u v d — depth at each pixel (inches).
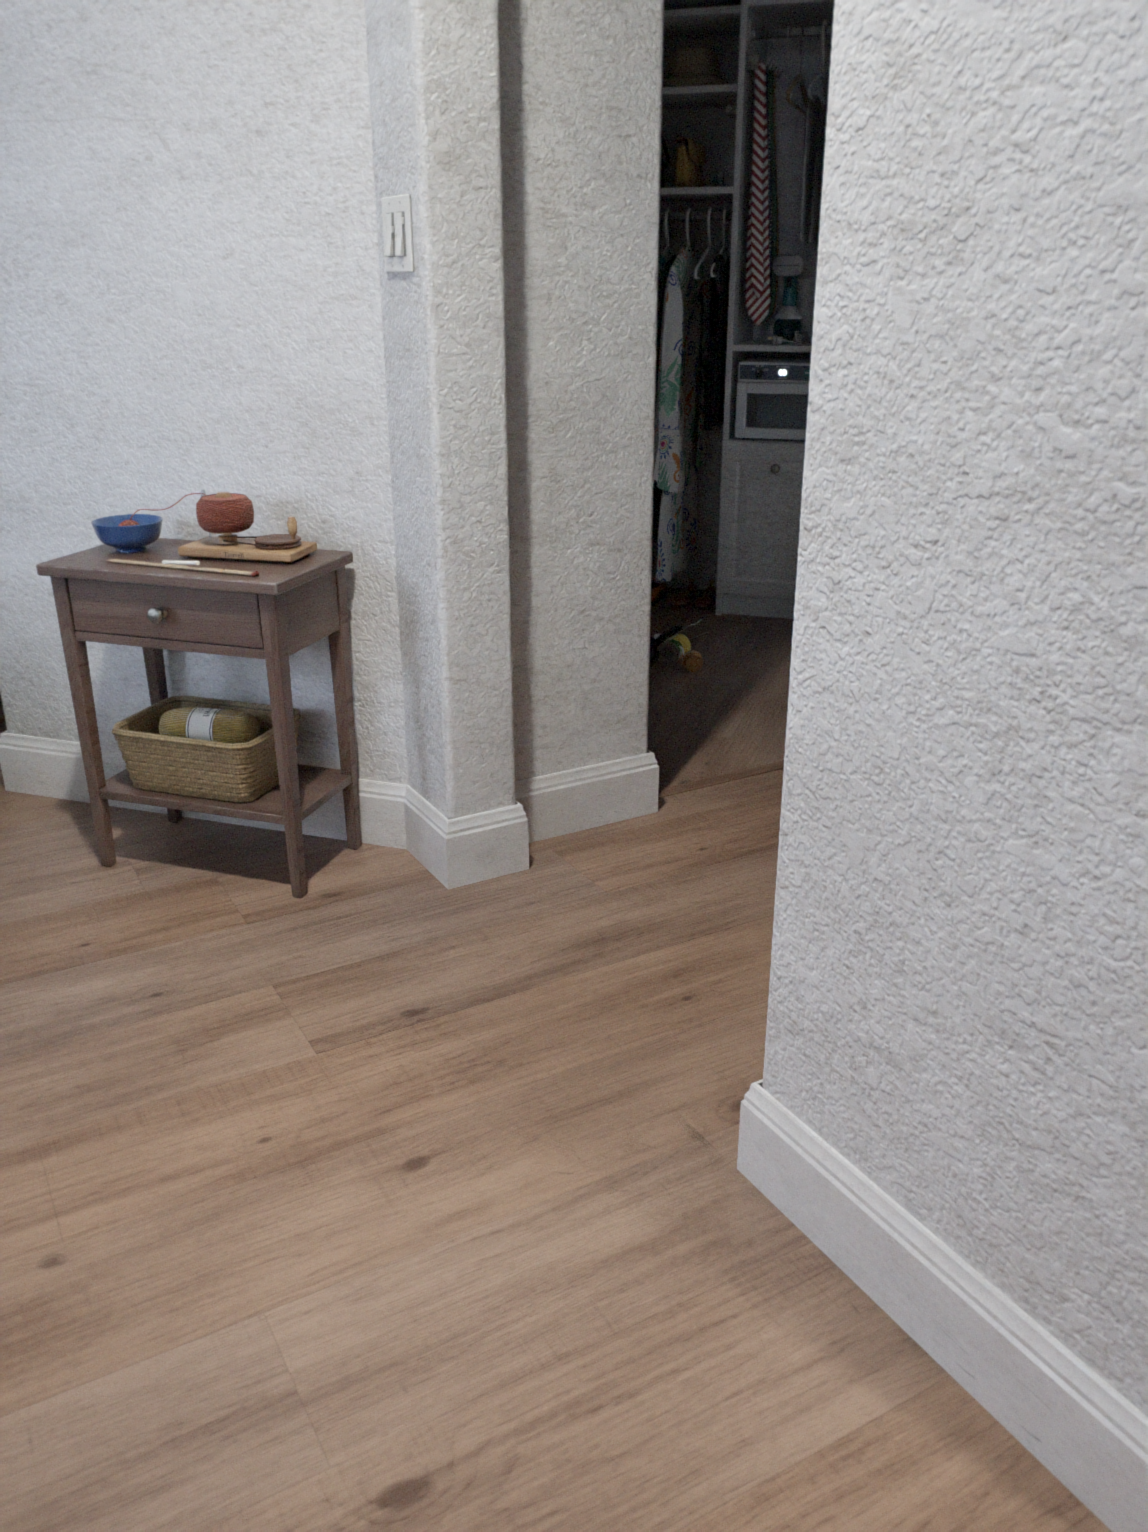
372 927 88.23
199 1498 46.97
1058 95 37.19
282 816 90.11
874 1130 54.47
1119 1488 44.94
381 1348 53.53
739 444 159.63
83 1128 67.43
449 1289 56.65
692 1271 57.65
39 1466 48.25
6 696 108.64
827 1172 57.45
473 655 88.85
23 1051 74.15
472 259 79.39
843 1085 55.83
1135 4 34.58
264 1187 63.03
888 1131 53.62
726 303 156.79
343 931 87.70
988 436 41.87
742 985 80.92
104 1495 47.09
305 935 87.18
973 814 45.74
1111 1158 43.09
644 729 104.24
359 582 93.51
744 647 154.78
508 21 79.79
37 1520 46.15
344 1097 69.94
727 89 146.12
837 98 44.97
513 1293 56.42
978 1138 48.77
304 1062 73.06
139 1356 53.16
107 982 81.41
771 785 112.75
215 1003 79.02
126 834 103.07
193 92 84.05
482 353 81.79
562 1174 63.90
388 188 80.58
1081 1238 45.01
